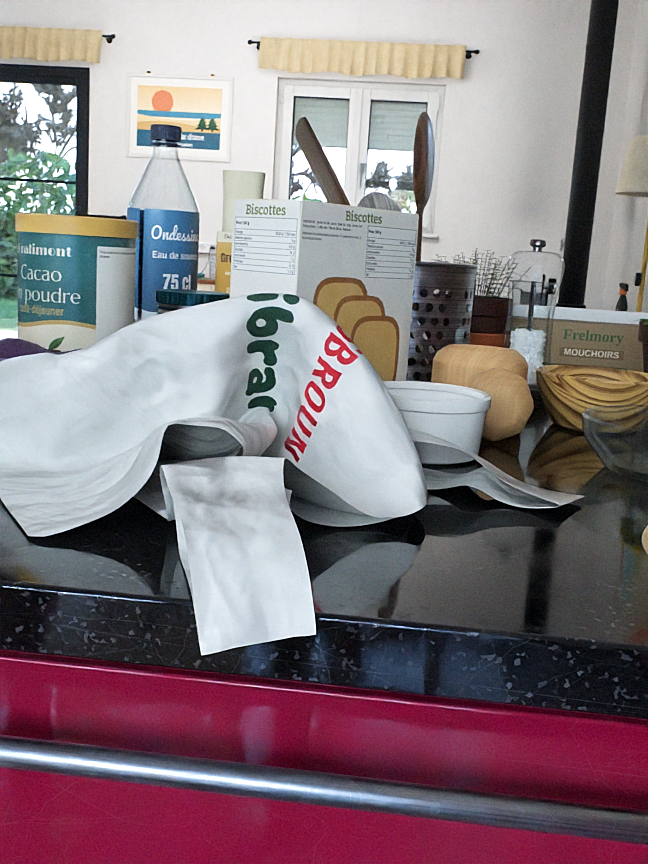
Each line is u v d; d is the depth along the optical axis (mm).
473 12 5976
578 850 389
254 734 395
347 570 410
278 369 560
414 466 492
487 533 480
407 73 6004
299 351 542
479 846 394
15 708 405
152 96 6278
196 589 345
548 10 5926
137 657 370
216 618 345
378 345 767
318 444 523
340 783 352
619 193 4261
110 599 367
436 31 6020
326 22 6082
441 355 783
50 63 6320
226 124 6260
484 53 6014
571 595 397
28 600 371
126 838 411
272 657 364
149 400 548
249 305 527
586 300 6229
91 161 6412
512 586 403
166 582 382
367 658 360
